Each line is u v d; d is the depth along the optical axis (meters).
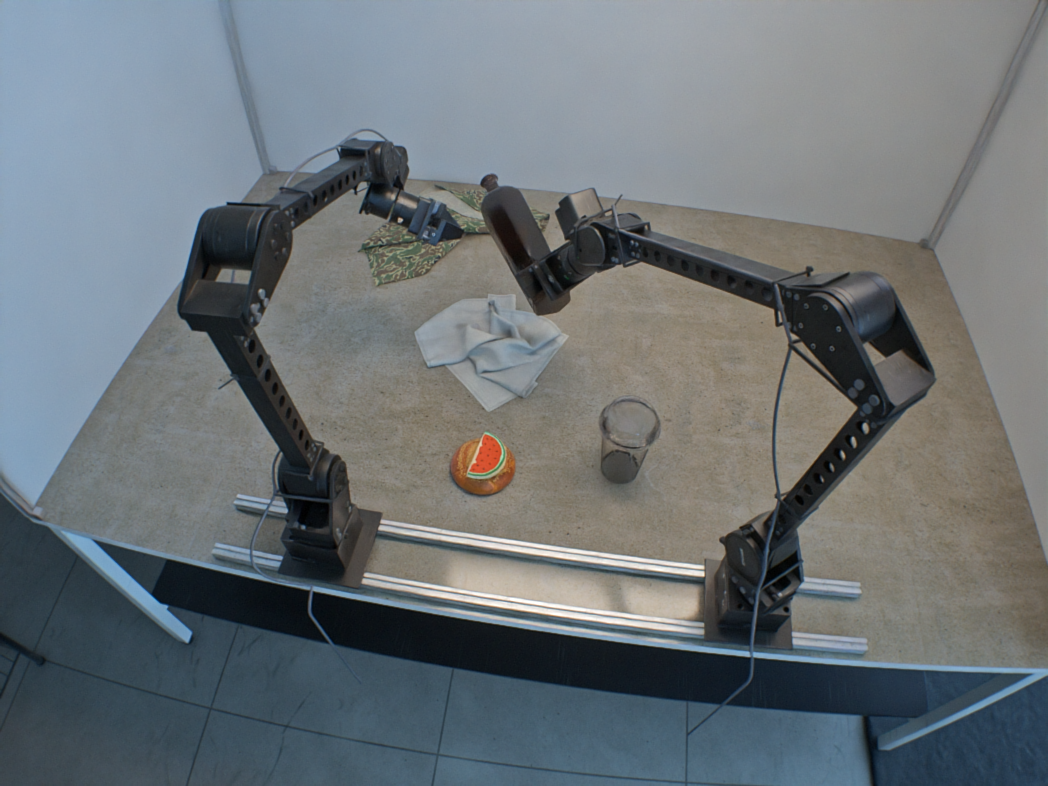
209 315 0.606
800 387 1.289
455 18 1.388
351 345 1.339
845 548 1.057
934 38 1.224
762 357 1.340
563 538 1.068
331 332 1.363
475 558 1.041
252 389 0.715
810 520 1.092
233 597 1.463
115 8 1.059
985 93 1.285
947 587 1.005
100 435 1.175
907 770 1.406
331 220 1.622
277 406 0.749
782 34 1.298
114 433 1.179
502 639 1.425
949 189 1.493
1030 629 0.947
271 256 0.639
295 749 1.448
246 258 0.631
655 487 1.133
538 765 1.448
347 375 1.286
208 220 0.625
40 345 1.048
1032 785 1.349
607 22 1.348
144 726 1.449
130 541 1.034
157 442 1.169
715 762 1.450
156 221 1.339
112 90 1.112
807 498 0.732
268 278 0.640
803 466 1.165
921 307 1.462
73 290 1.116
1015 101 1.233
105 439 1.170
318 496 0.908
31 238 0.986
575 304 1.430
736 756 1.458
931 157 1.440
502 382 1.262
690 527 1.083
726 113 1.467
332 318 1.390
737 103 1.443
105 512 1.067
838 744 1.466
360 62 1.499
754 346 1.360
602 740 1.488
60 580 1.686
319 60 1.505
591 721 1.518
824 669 1.376
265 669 1.572
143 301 1.339
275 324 1.377
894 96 1.348
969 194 1.439
